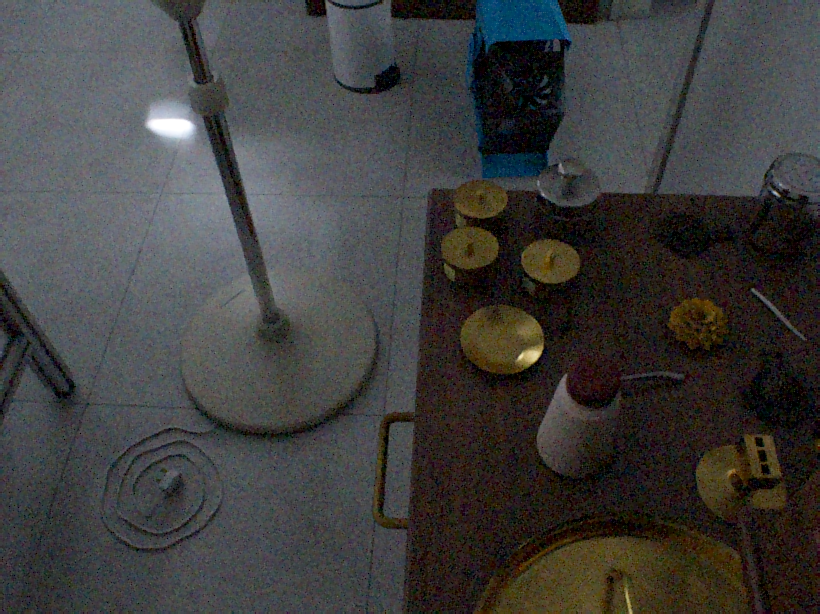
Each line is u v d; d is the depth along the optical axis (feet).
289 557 4.370
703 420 2.123
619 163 6.299
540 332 2.273
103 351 5.277
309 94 6.954
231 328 5.164
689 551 1.893
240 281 5.489
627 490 2.004
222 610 4.194
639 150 6.391
